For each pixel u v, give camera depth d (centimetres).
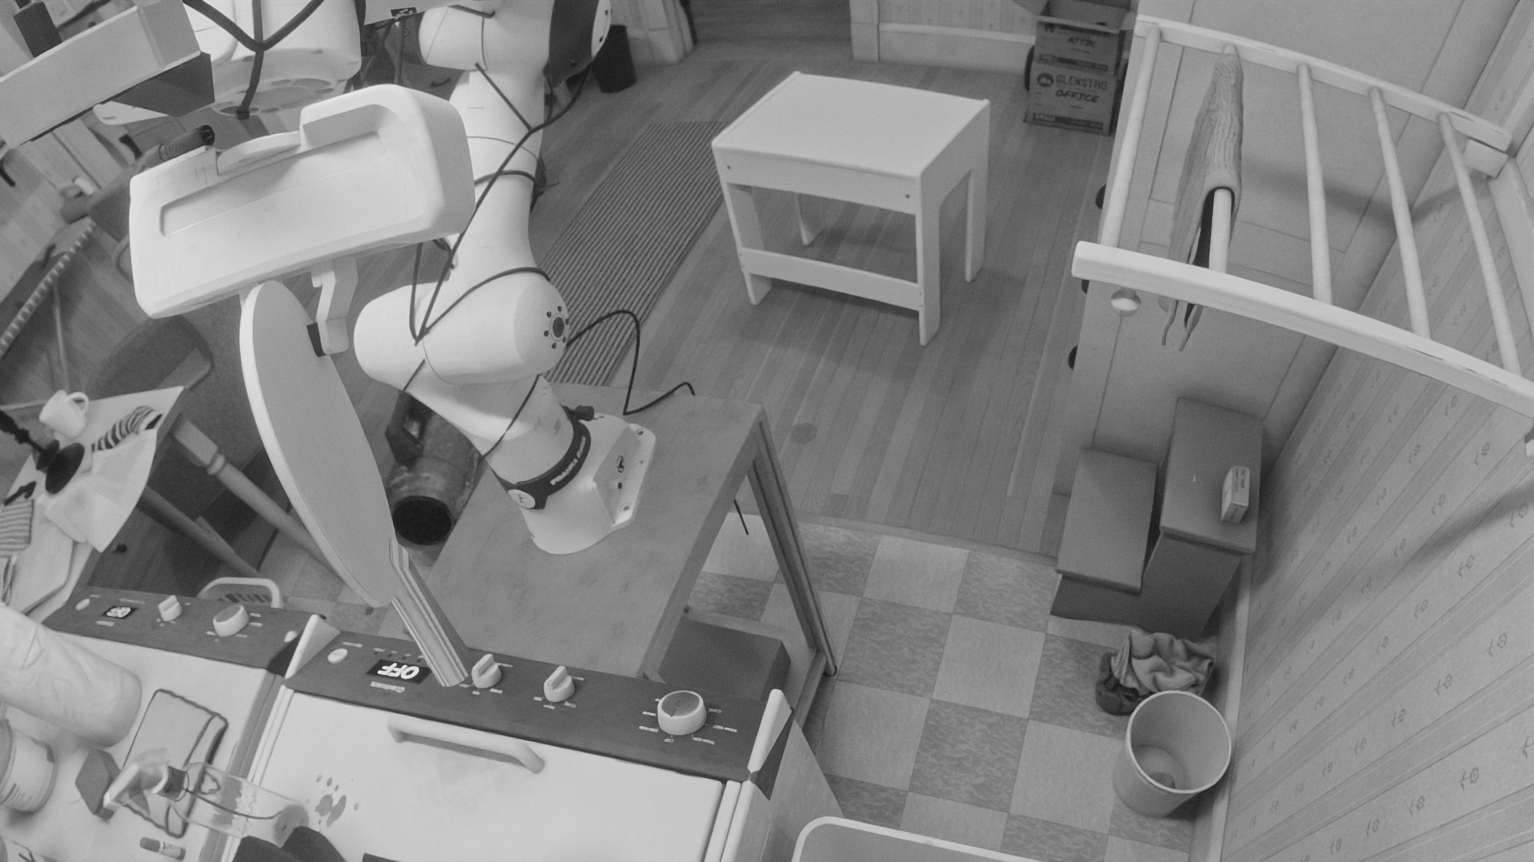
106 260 152.7
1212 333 133.1
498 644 90.1
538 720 78.1
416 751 76.4
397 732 74.8
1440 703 79.1
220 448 159.4
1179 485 143.2
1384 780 90.3
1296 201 100.1
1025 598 187.4
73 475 96.6
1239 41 60.1
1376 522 103.0
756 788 77.4
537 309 58.6
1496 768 66.3
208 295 23.4
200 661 78.8
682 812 75.6
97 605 84.2
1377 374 106.8
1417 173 87.3
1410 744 84.9
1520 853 60.5
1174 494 142.6
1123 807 176.8
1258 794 139.7
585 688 82.4
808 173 155.9
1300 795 118.4
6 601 87.9
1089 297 131.5
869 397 200.6
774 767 81.6
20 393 142.1
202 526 173.7
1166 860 174.5
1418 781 81.6
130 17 9.3
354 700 77.8
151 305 22.5
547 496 82.9
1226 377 143.1
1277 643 143.7
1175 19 75.1
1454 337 80.9
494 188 53.6
